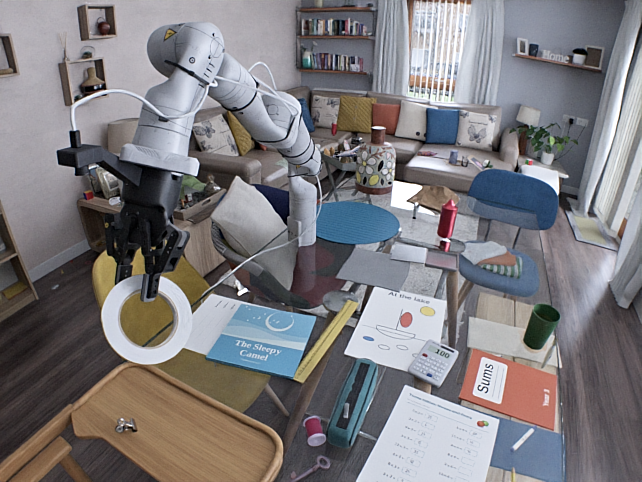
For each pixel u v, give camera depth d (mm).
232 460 568
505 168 3342
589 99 3484
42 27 1842
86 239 2651
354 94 4455
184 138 433
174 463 554
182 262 1243
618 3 2899
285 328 877
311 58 4652
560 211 3549
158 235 435
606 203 3149
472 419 657
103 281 997
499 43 3626
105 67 2383
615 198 2896
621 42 2685
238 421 638
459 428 641
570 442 1295
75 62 2050
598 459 1204
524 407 666
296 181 1154
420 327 897
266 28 4011
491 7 3431
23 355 1677
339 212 1495
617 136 2994
